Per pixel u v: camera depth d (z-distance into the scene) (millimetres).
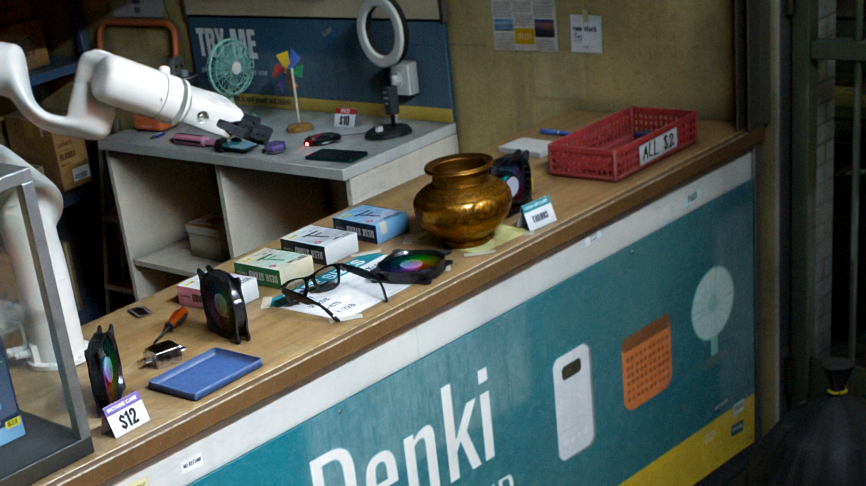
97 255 5580
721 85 3352
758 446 3303
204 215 4819
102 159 5087
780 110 3271
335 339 2576
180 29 4680
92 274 5661
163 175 4672
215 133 2401
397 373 2705
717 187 3258
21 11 4999
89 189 5207
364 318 2642
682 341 3304
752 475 3315
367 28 3918
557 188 3123
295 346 2578
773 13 3189
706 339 3367
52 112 5205
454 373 2812
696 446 3450
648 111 3308
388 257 2845
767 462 3241
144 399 2480
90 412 2469
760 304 3479
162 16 4712
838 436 3109
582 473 3171
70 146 5182
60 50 5213
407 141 3885
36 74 4971
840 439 3105
